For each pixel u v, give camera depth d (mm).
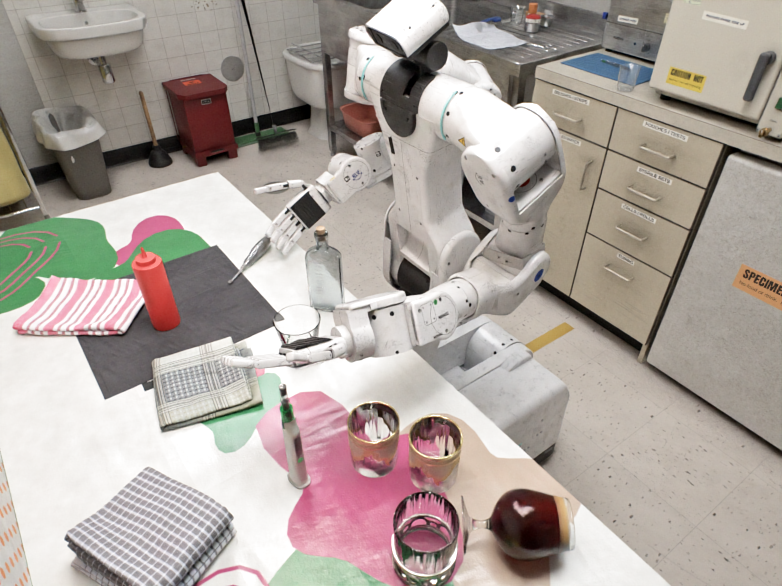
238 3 3199
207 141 3322
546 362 2121
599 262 2069
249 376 1061
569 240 2148
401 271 1340
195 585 778
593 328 2271
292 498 880
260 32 3479
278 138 3533
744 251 1625
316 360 751
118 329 1159
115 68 3116
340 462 931
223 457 938
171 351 1131
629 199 1867
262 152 3481
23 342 1151
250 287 1295
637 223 1877
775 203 1511
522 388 1513
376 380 1074
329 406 1024
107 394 1043
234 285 1300
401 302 897
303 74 3387
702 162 1626
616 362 2123
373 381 1072
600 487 1711
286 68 3696
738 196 1581
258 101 3698
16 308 1234
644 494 1694
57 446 955
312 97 3452
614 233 1967
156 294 1117
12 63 2843
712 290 1750
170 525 772
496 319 2311
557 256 2230
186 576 756
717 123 1567
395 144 1102
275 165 3401
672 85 1615
